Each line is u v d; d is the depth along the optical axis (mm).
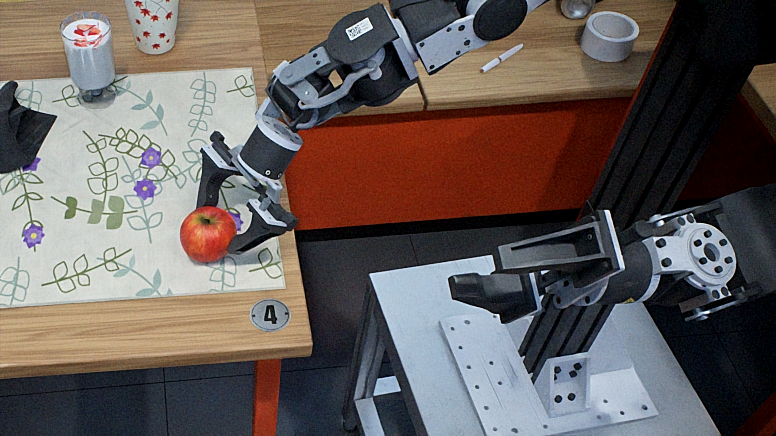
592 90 1712
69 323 1021
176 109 1243
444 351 1317
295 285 1054
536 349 1242
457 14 899
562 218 2093
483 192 1945
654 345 1323
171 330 1015
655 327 1342
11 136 1170
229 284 1053
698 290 698
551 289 725
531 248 636
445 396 1270
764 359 1868
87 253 1083
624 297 688
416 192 1922
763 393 1818
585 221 640
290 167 1821
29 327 1018
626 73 1740
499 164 1878
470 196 1951
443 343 1325
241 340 1006
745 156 1938
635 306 1367
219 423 1778
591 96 1722
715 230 706
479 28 904
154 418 1785
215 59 1312
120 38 1343
